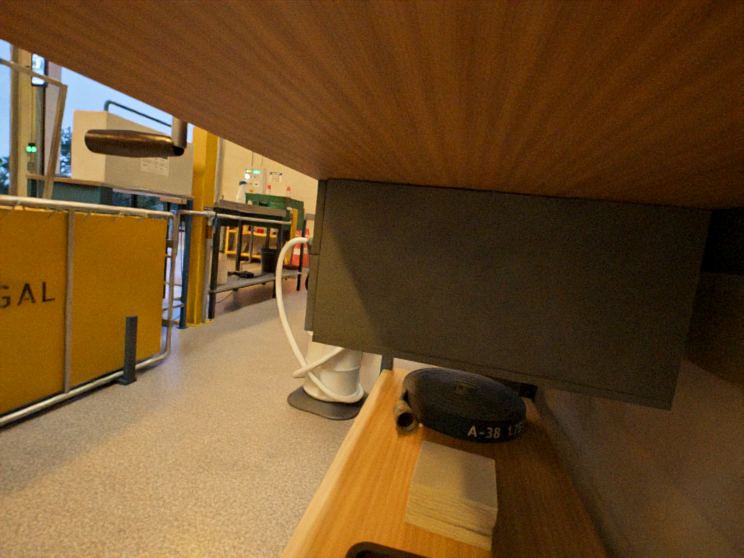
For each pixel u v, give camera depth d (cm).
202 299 260.6
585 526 80.8
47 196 152.2
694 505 59.8
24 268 122.8
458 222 59.4
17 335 123.4
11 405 124.8
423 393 122.0
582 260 55.5
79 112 180.1
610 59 15.9
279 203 373.8
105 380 156.4
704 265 52.2
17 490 98.4
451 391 126.6
